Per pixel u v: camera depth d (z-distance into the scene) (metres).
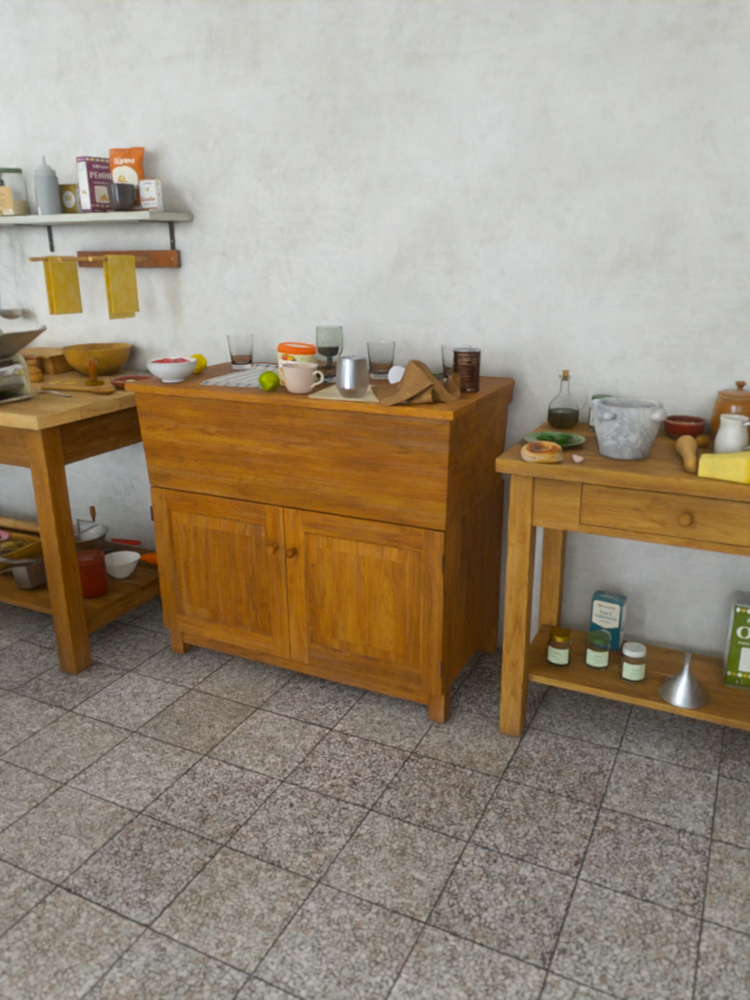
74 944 1.529
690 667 2.015
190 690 2.408
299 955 1.501
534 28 2.074
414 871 1.700
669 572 2.319
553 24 2.052
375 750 2.112
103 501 3.297
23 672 2.521
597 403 1.908
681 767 2.032
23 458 2.327
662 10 1.936
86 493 3.329
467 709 2.296
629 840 1.783
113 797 1.939
